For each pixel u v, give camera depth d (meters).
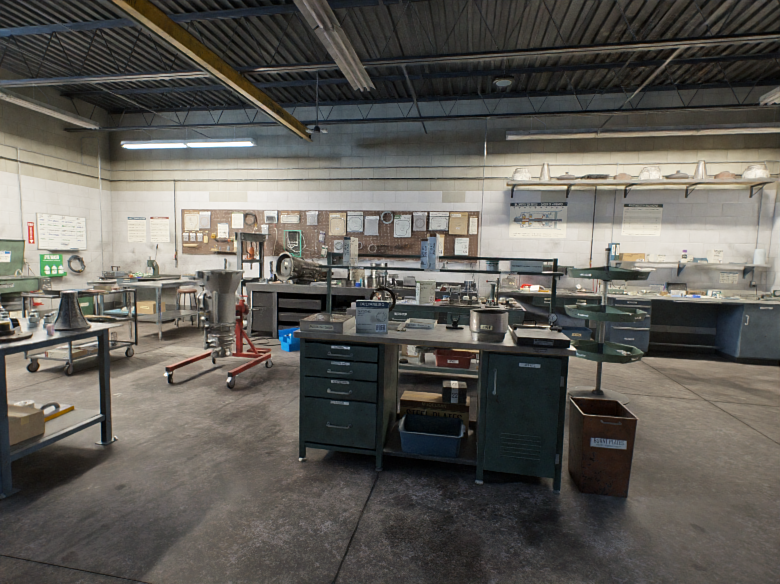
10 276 6.563
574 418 2.694
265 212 7.779
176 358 5.440
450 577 1.861
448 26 4.963
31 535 2.067
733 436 3.471
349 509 2.331
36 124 6.977
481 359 2.771
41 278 6.500
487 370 2.561
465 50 5.526
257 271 7.977
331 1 4.463
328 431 2.779
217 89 6.878
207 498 2.401
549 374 2.477
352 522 2.220
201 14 4.784
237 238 6.876
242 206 7.923
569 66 5.815
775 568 1.983
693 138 6.409
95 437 3.134
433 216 7.200
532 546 2.075
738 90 6.249
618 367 5.595
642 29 4.864
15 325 2.651
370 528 2.175
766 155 6.248
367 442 2.732
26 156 6.843
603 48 4.025
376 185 7.401
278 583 1.802
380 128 7.305
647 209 6.604
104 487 2.488
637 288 6.708
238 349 5.073
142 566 1.881
